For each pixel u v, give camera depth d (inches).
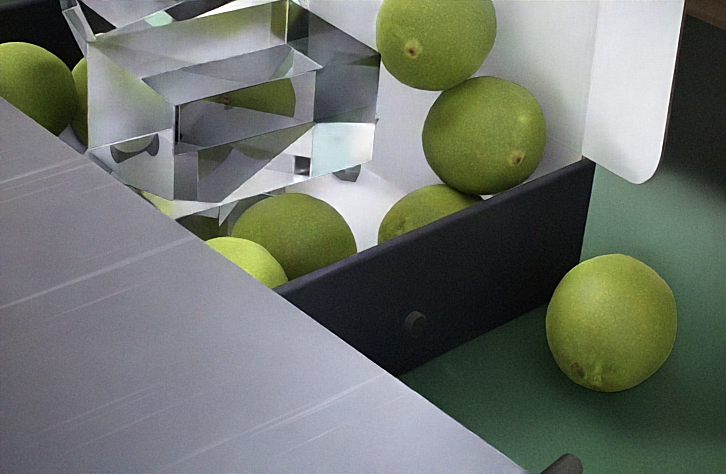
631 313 28.24
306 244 29.49
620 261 29.04
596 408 29.06
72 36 36.95
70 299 14.32
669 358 30.66
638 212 35.66
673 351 30.88
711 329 31.67
